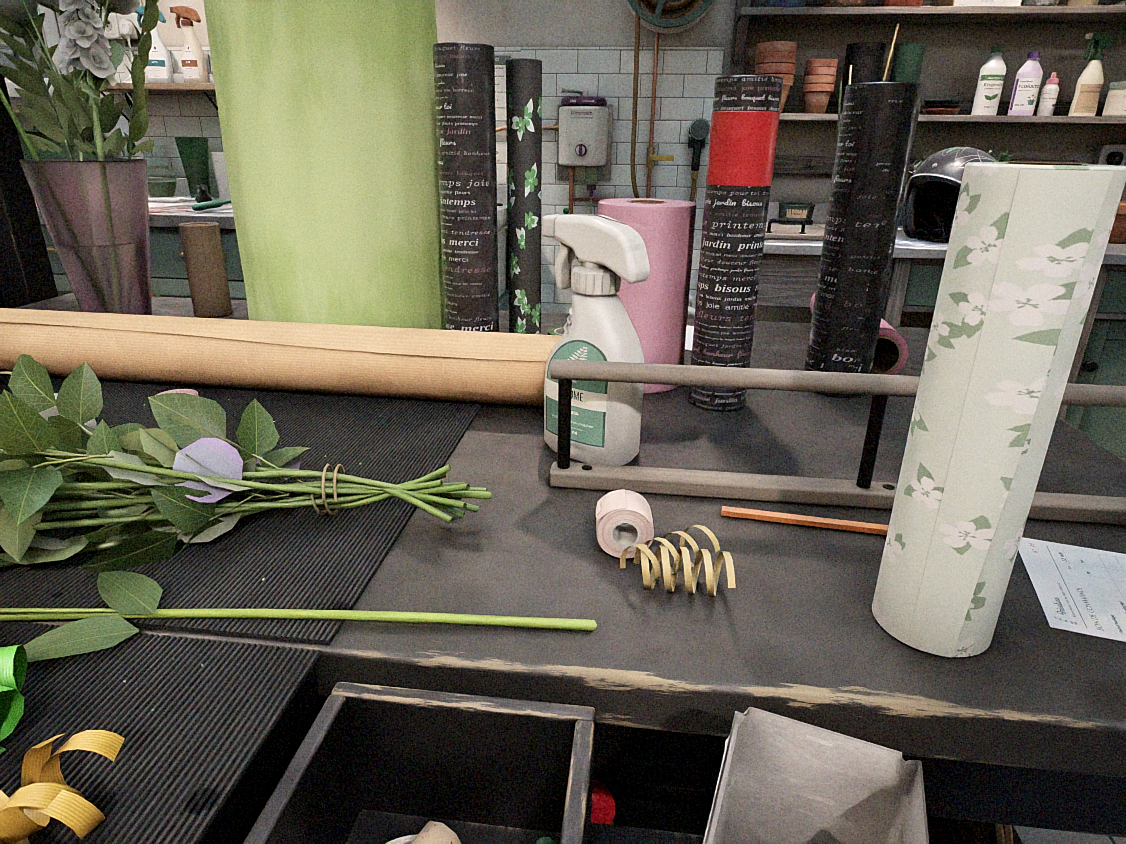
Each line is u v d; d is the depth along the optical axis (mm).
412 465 572
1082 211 284
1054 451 621
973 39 2349
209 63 2658
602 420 559
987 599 355
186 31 2505
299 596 405
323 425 648
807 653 370
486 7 2488
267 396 716
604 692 356
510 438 632
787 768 280
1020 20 2240
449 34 2533
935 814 397
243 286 2281
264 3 740
